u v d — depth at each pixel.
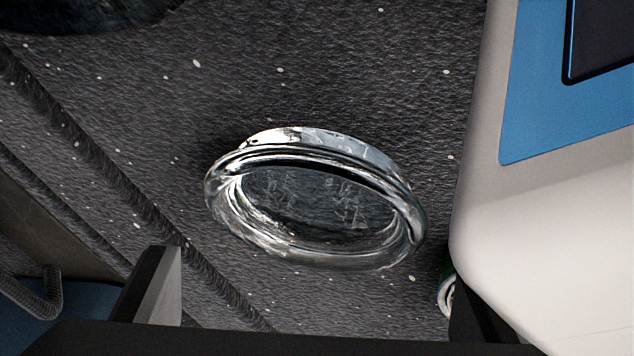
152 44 0.214
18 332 0.365
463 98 0.208
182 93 0.231
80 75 0.233
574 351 0.089
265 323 0.388
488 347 0.135
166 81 0.227
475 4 0.179
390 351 0.133
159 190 0.283
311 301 0.339
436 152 0.230
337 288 0.323
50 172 0.289
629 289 0.076
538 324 0.086
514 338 0.161
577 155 0.076
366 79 0.209
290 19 0.196
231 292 0.361
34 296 0.334
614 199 0.071
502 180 0.082
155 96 0.235
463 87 0.204
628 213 0.070
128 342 0.130
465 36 0.188
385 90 0.212
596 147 0.075
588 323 0.083
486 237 0.081
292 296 0.339
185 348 0.130
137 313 0.161
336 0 0.187
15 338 0.364
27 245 0.351
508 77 0.090
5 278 0.319
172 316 0.191
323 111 0.225
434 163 0.235
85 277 0.369
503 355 0.133
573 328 0.085
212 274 0.347
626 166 0.071
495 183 0.082
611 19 0.082
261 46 0.206
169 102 0.236
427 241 0.276
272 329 0.395
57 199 0.312
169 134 0.251
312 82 0.215
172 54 0.216
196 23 0.204
